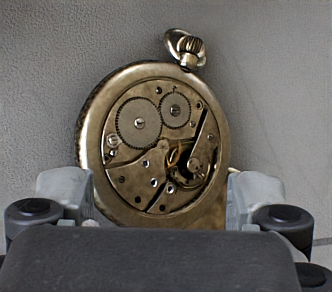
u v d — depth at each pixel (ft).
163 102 0.759
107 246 0.280
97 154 0.728
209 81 0.832
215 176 0.791
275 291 0.254
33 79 0.738
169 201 0.763
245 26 0.854
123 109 0.739
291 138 0.884
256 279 0.261
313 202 0.899
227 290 0.254
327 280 0.476
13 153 0.729
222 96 0.840
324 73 0.907
